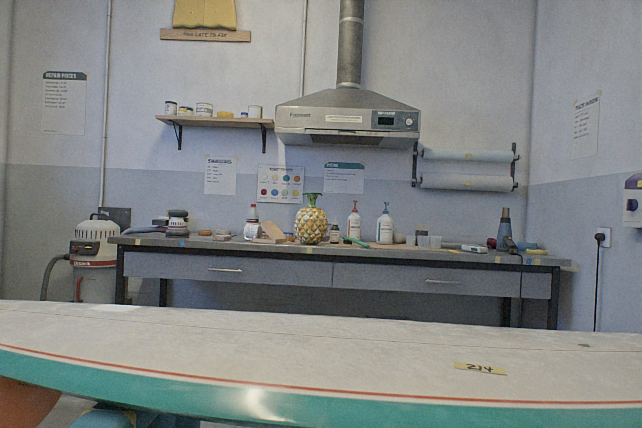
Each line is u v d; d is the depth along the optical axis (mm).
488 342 741
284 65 2611
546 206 2306
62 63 2674
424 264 2010
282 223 2616
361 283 2019
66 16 2671
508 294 1988
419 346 700
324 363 607
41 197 2684
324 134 2223
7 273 2697
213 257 2050
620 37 1751
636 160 1623
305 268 2030
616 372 616
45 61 2678
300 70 2606
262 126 2518
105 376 549
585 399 540
